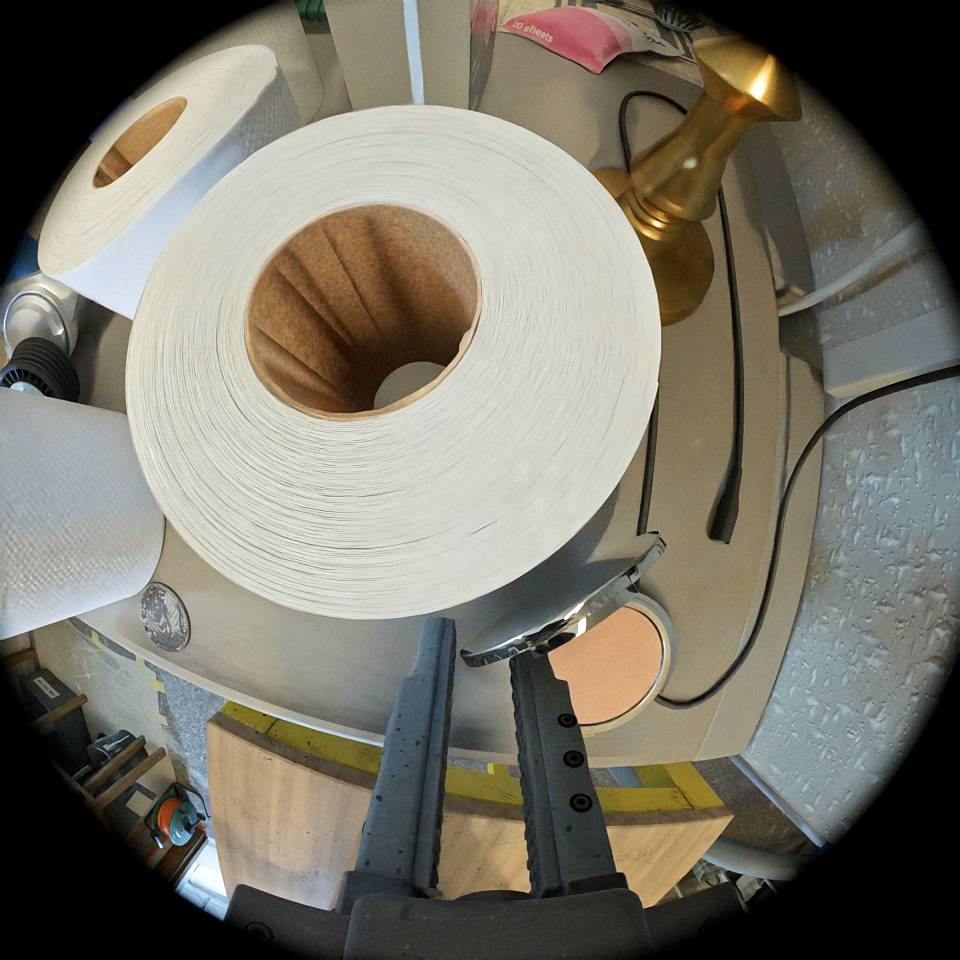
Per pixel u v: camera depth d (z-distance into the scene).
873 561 0.120
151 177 0.056
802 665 0.148
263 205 0.057
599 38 0.146
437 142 0.059
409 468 0.057
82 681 0.981
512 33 0.165
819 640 0.142
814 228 0.161
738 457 0.157
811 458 0.164
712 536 0.155
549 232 0.059
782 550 0.162
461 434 0.058
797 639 0.159
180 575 0.152
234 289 0.057
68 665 0.976
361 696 0.154
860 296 0.132
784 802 0.215
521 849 0.172
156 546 0.146
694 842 0.175
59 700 0.846
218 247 0.057
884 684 0.090
